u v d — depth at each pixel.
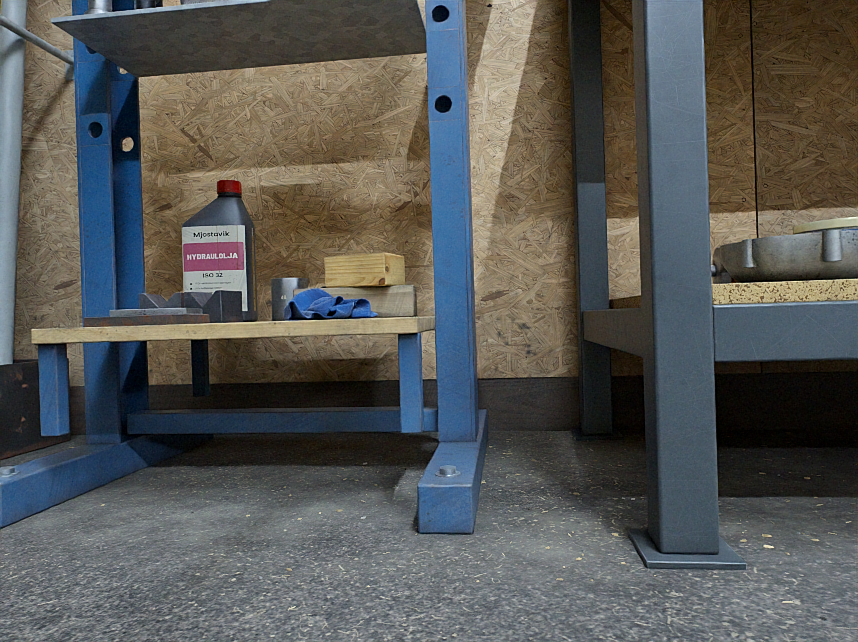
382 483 0.820
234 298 0.876
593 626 0.429
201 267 1.011
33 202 1.273
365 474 0.870
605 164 1.132
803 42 1.089
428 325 0.767
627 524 0.633
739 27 1.102
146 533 0.652
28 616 0.471
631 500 0.712
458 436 0.828
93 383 0.892
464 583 0.505
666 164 0.533
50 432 0.737
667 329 0.534
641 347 0.609
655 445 0.542
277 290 1.005
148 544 0.619
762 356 0.529
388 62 1.180
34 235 1.273
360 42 0.860
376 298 0.869
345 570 0.539
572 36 1.065
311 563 0.557
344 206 1.193
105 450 0.859
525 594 0.482
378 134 1.184
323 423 0.871
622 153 1.129
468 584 0.503
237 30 0.814
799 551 0.549
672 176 0.533
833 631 0.413
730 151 1.106
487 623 0.438
